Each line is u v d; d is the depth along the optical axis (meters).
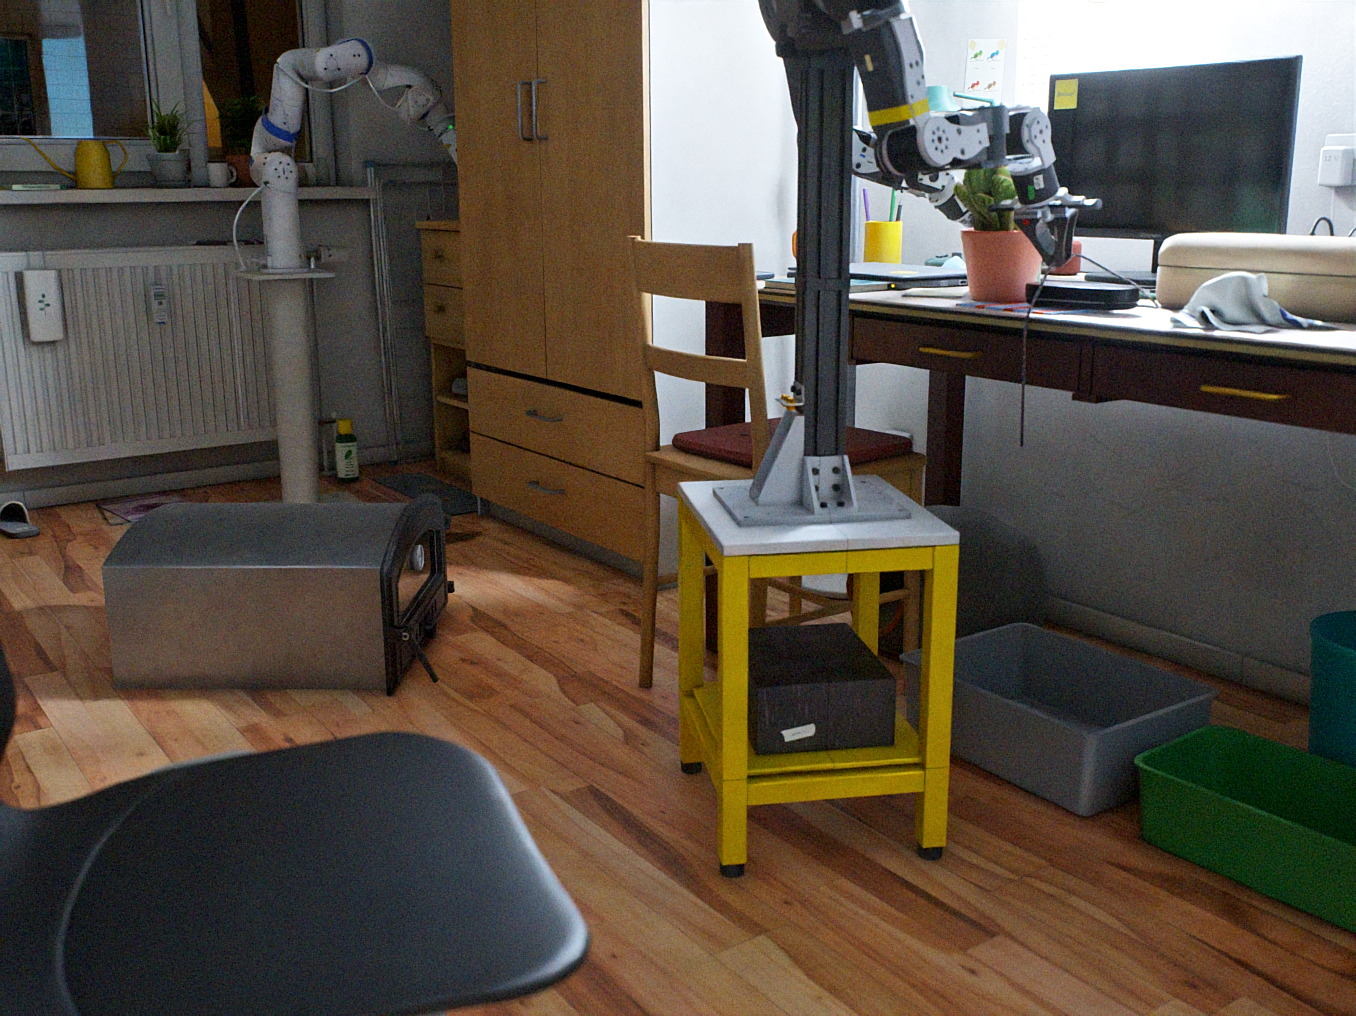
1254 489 2.436
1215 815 1.805
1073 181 2.457
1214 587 2.532
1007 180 1.910
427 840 1.011
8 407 3.710
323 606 2.470
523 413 3.456
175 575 2.462
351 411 4.425
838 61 1.740
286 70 3.536
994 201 1.943
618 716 2.373
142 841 1.028
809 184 1.773
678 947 1.661
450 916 0.901
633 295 2.330
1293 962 1.621
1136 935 1.681
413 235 4.433
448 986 0.807
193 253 3.912
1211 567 2.532
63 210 3.814
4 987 0.856
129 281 3.825
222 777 1.103
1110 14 2.543
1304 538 2.370
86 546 3.497
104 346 3.824
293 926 0.903
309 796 1.077
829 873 1.835
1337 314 1.721
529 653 2.690
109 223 3.891
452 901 0.922
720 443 2.329
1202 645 2.556
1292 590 2.402
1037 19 2.681
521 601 3.021
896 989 1.572
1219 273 1.844
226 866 0.990
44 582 3.186
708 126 2.923
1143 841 1.917
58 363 3.759
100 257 3.769
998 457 2.928
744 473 2.221
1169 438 2.567
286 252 3.591
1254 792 1.986
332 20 4.237
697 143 2.915
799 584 2.678
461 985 0.807
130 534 2.555
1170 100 2.270
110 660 2.666
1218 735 2.016
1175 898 1.766
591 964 1.626
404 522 2.570
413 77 3.744
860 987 1.576
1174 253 1.897
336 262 4.300
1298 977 1.591
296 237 3.606
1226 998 1.551
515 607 2.979
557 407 3.306
